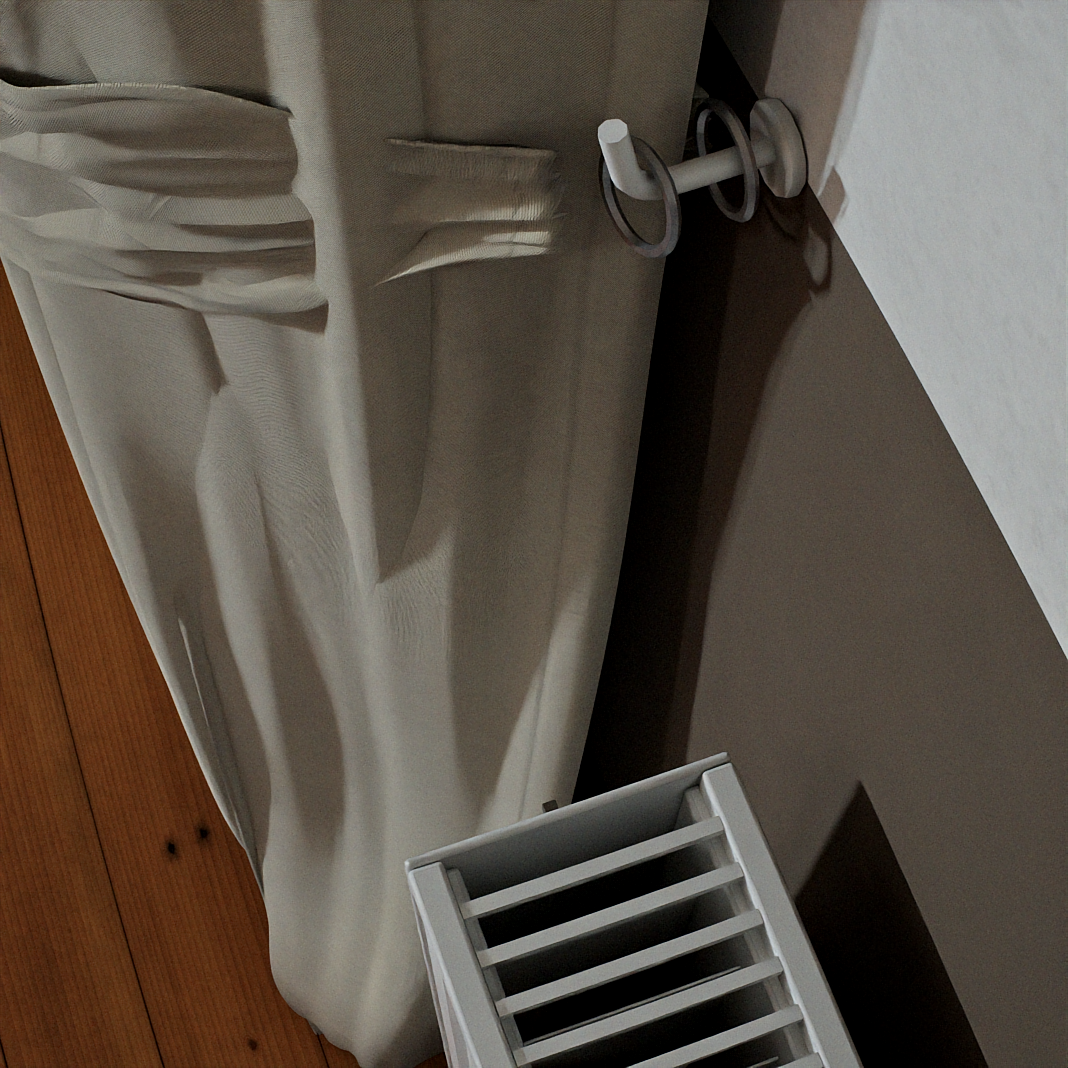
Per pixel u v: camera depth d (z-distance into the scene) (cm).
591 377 56.2
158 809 135.4
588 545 64.8
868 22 37.2
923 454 42.2
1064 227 31.9
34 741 138.0
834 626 53.0
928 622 45.2
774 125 43.6
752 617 61.7
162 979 128.7
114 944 129.9
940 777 47.7
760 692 63.6
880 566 47.5
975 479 39.6
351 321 52.6
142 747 138.0
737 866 52.7
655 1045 62.2
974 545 40.8
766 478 55.3
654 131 45.3
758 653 62.3
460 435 59.0
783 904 52.1
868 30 37.4
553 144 46.3
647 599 77.4
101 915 131.0
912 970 55.1
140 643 142.5
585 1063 60.3
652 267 50.9
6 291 160.1
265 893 116.2
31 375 155.4
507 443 60.1
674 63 42.9
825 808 59.7
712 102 44.3
